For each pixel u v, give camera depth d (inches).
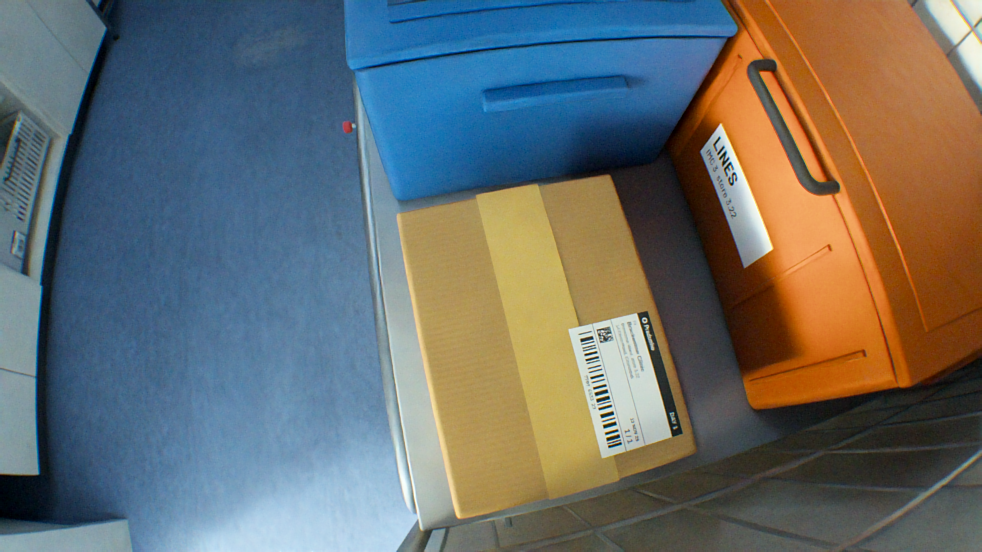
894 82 12.01
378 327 19.30
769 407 15.72
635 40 12.51
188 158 59.64
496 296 12.83
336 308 53.35
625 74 13.92
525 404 11.94
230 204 57.36
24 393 41.95
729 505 20.04
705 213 18.18
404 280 18.28
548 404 11.93
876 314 10.03
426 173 17.50
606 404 11.94
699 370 17.39
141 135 61.07
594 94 13.74
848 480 16.75
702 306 18.22
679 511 21.81
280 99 62.88
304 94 63.15
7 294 41.63
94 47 61.25
